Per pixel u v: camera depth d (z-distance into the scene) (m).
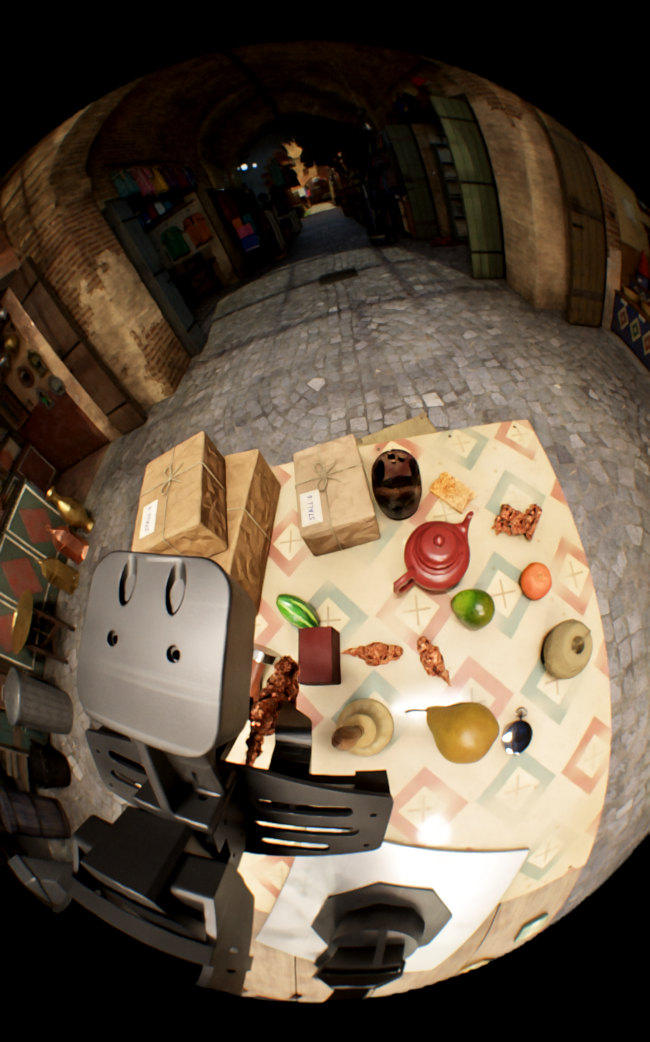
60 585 1.884
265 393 2.268
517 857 0.161
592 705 0.243
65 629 1.825
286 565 0.539
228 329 3.454
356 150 4.270
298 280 3.743
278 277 4.216
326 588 0.493
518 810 0.216
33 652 1.651
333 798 0.087
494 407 1.505
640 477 0.932
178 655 0.067
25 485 1.832
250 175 5.985
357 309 2.600
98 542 2.160
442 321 2.094
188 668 0.061
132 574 0.073
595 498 1.036
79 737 1.303
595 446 1.142
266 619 0.500
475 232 1.917
